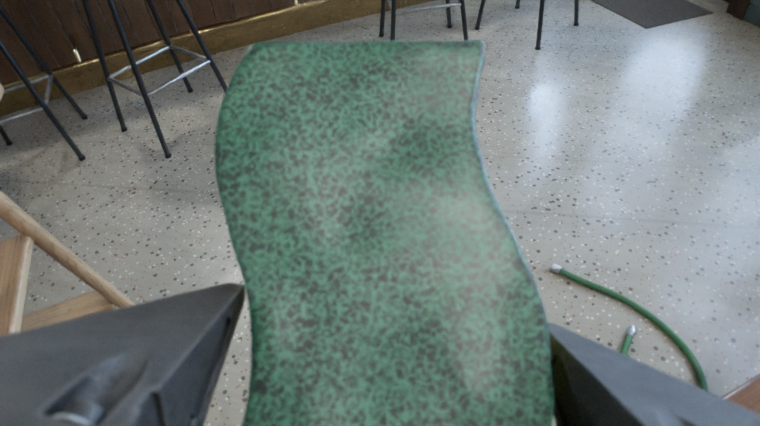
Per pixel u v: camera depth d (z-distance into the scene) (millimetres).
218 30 2301
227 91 116
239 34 2512
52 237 825
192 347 75
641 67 2056
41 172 1893
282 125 112
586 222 1427
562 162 1635
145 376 64
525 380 95
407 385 95
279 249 104
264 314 99
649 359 1095
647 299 1213
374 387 94
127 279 1428
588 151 1666
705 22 2352
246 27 2500
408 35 2466
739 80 1929
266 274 102
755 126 1692
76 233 1600
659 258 1303
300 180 108
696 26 2322
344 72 117
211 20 2398
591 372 87
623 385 83
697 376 1041
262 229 106
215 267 1432
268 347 97
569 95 1934
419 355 97
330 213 107
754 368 1043
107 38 2262
